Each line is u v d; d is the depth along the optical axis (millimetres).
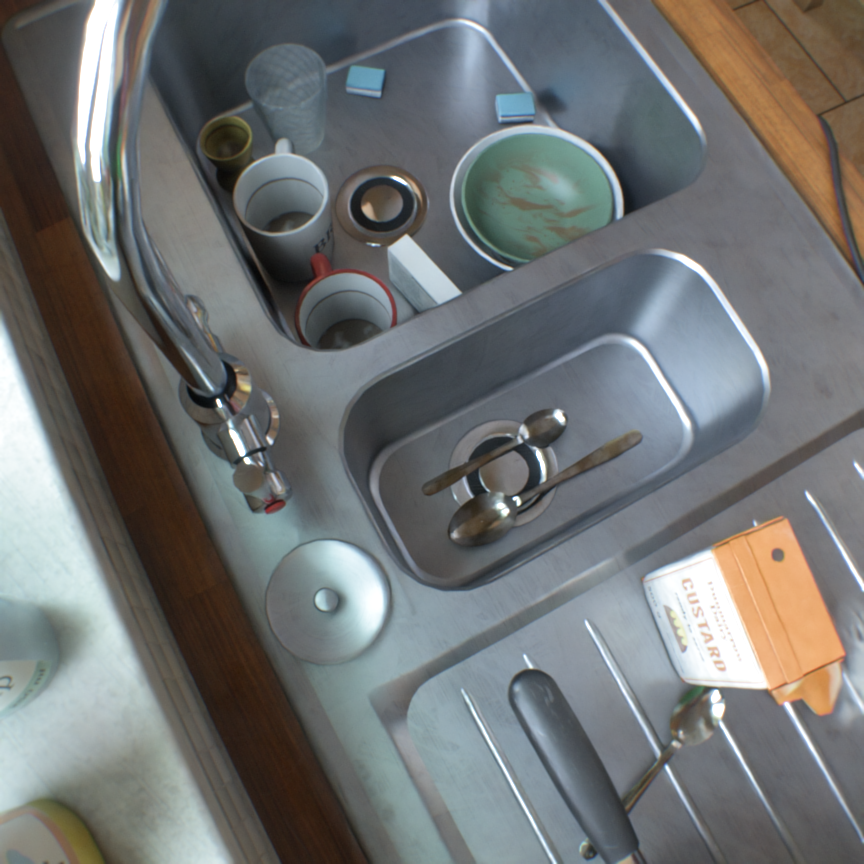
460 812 478
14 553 349
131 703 333
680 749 488
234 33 715
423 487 657
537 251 734
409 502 656
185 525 518
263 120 797
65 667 336
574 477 663
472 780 483
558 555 513
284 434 532
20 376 372
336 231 764
